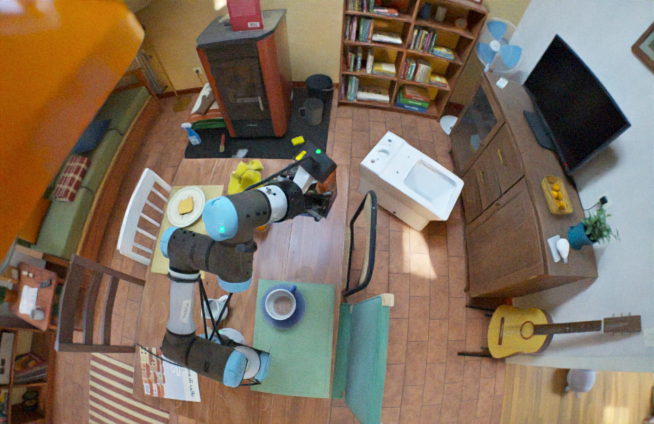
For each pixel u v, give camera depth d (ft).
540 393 4.286
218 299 2.681
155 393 2.357
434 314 5.136
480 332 4.959
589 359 2.391
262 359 2.052
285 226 3.141
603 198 2.467
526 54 3.945
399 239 5.717
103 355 4.528
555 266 2.599
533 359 3.756
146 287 2.835
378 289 5.333
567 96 2.600
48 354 4.073
